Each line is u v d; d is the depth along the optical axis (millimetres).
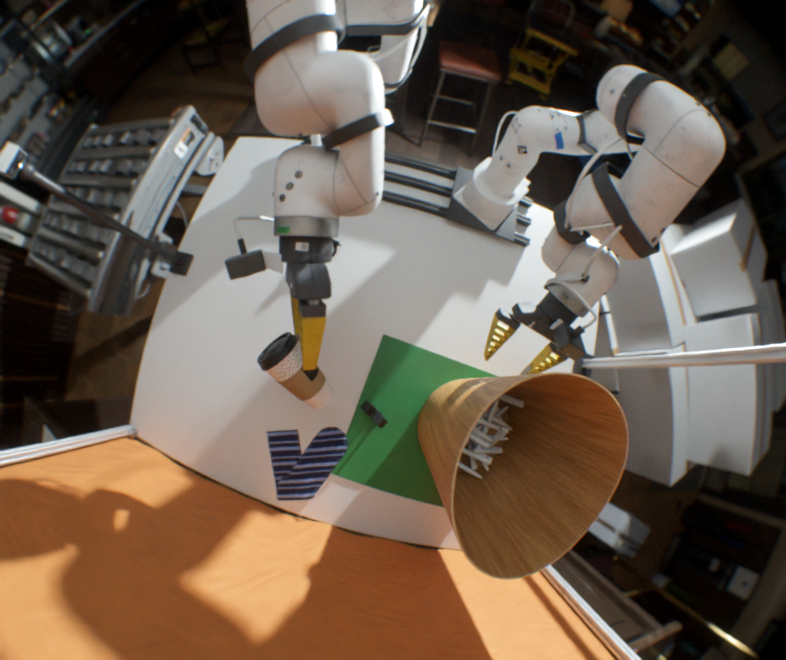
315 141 498
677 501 1222
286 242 263
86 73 1115
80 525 205
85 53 937
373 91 167
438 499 510
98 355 1382
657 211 162
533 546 246
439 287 563
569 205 236
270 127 197
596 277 277
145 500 345
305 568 349
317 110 174
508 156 377
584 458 290
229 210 588
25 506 153
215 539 342
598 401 255
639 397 791
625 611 395
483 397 278
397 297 561
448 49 905
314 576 335
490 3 1060
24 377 952
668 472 601
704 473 1232
